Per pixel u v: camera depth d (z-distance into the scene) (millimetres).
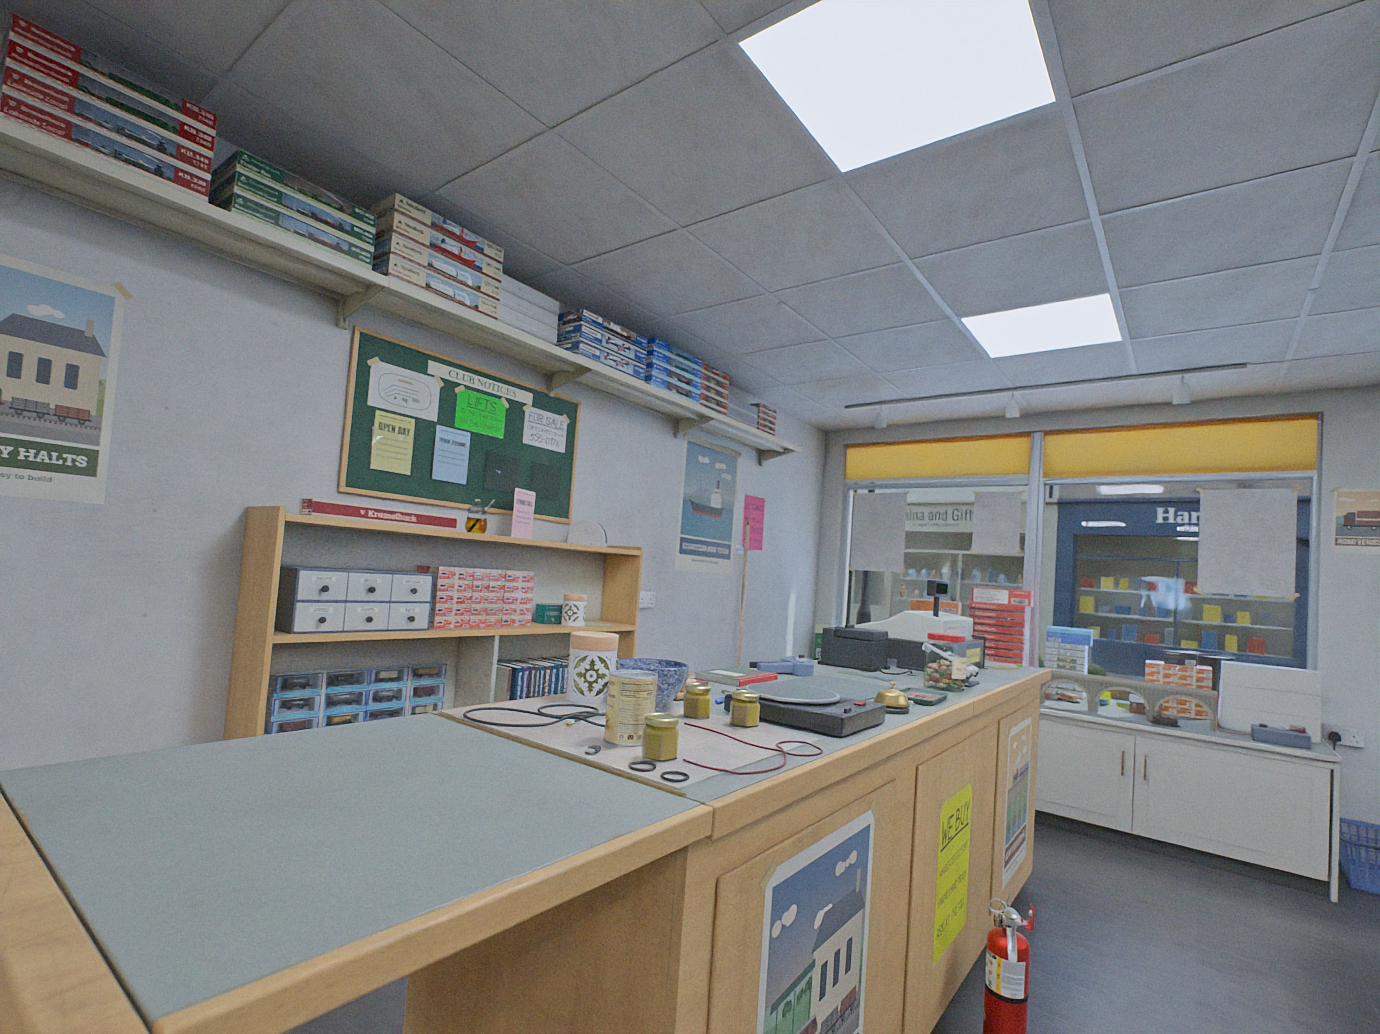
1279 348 3016
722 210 2203
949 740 1735
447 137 1921
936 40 1462
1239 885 2928
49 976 422
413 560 2514
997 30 1425
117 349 1821
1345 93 1529
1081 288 2571
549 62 1606
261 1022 422
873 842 1314
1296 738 2959
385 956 486
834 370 3768
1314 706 3128
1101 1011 1955
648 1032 853
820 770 1049
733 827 853
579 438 3184
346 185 2213
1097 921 2505
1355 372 3238
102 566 1809
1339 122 1620
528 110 1783
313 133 1948
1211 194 1936
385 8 1478
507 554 2855
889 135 1779
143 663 1885
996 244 2295
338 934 491
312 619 2032
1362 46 1401
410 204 2161
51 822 644
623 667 1345
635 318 3202
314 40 1589
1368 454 3396
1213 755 3103
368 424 2362
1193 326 2846
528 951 1000
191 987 422
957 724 1790
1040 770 3526
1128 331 2947
